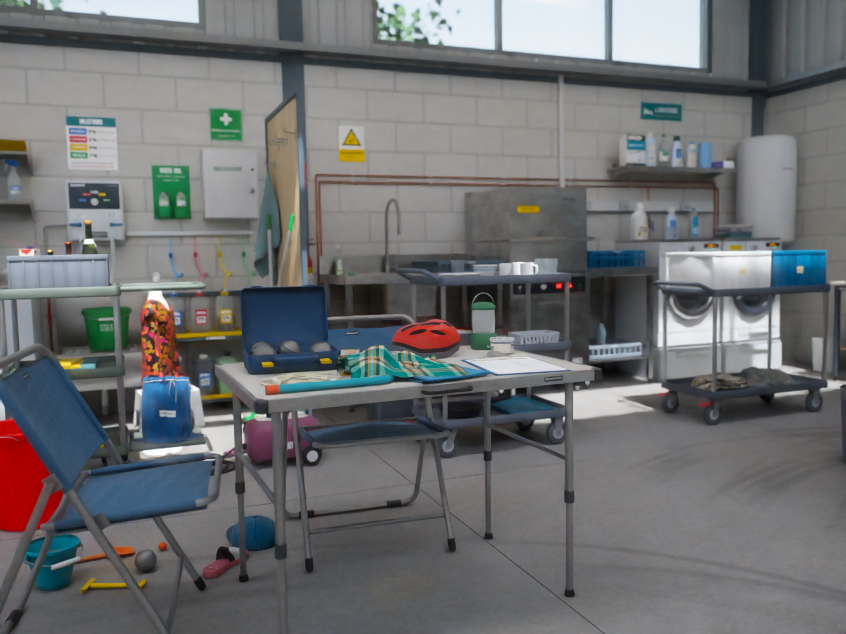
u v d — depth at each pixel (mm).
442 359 2415
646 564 2491
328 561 2564
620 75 6221
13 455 2845
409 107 5696
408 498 3116
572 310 5454
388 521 2600
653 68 6558
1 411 4263
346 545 2701
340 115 5506
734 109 6826
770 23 6970
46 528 1784
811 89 6507
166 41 4995
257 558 2600
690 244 5896
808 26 6588
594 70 6123
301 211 4143
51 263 3295
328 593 2322
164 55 5042
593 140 6306
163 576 2468
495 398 4359
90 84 4891
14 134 4753
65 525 1792
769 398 5061
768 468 3539
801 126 6619
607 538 2721
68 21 4881
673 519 2899
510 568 2480
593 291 6408
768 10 6984
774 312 6267
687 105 6632
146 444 3523
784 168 6427
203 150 5028
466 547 2663
